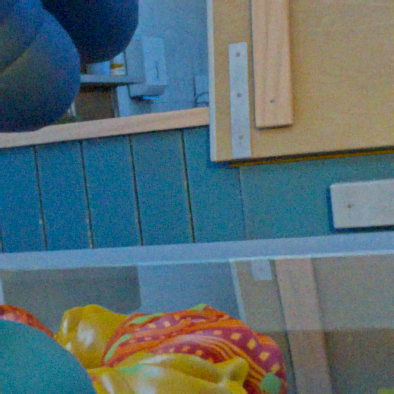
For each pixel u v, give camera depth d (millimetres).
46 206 1644
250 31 1467
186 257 464
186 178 1536
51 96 80
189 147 1524
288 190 1455
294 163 1446
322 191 1434
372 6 1390
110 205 1594
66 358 64
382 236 461
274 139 1429
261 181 1471
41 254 542
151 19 5518
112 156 1581
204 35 6339
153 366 153
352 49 1395
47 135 1607
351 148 1379
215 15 1495
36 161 1647
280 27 1427
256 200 1477
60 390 59
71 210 1625
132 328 186
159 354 158
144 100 5321
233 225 1510
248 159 1452
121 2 93
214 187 1516
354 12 1400
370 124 1370
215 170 1511
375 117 1368
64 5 90
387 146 1361
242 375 164
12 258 538
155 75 5178
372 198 1374
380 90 1370
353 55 1393
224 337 167
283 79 1415
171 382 151
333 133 1392
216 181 1513
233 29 1479
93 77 4346
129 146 1567
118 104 4972
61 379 60
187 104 5932
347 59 1396
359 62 1388
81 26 91
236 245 489
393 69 1366
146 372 152
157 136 1544
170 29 5782
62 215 1633
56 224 1640
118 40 94
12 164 1662
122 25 93
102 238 1607
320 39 1418
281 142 1423
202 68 6230
